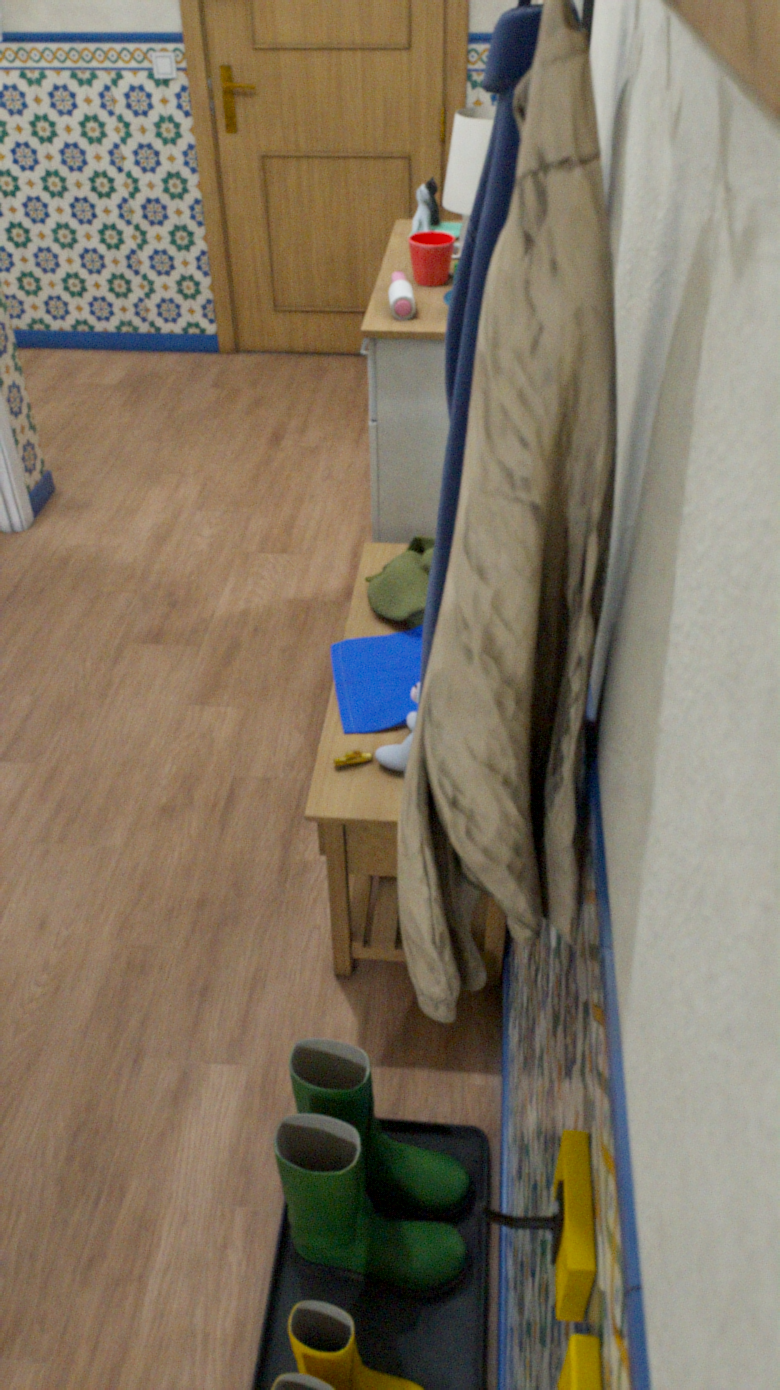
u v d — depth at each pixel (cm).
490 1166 176.6
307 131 401.6
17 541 337.3
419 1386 149.1
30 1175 176.3
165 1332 157.5
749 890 34.9
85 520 347.3
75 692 276.7
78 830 237.9
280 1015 199.8
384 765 184.7
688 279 51.9
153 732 263.9
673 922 47.1
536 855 84.9
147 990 204.5
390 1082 188.7
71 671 283.8
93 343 462.7
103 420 407.6
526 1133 131.3
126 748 259.3
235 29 382.7
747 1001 34.4
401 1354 154.4
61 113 406.0
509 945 202.1
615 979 63.5
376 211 417.4
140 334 458.0
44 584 317.4
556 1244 69.4
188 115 402.0
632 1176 54.1
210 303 447.3
